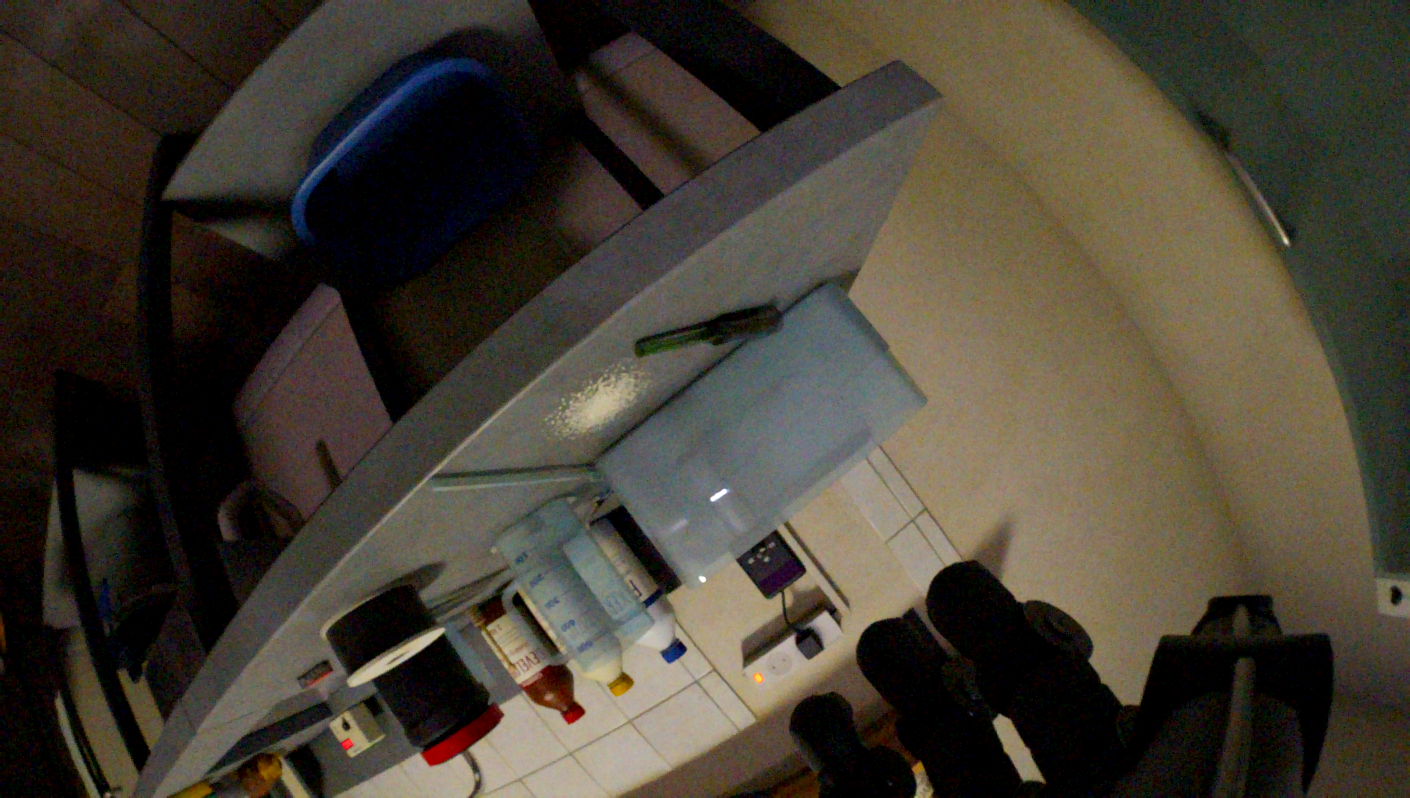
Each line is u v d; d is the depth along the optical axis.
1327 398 0.335
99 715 0.525
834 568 0.761
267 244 0.558
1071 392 0.752
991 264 0.794
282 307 0.877
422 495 0.201
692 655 0.760
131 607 0.473
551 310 0.195
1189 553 0.677
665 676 0.759
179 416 0.298
